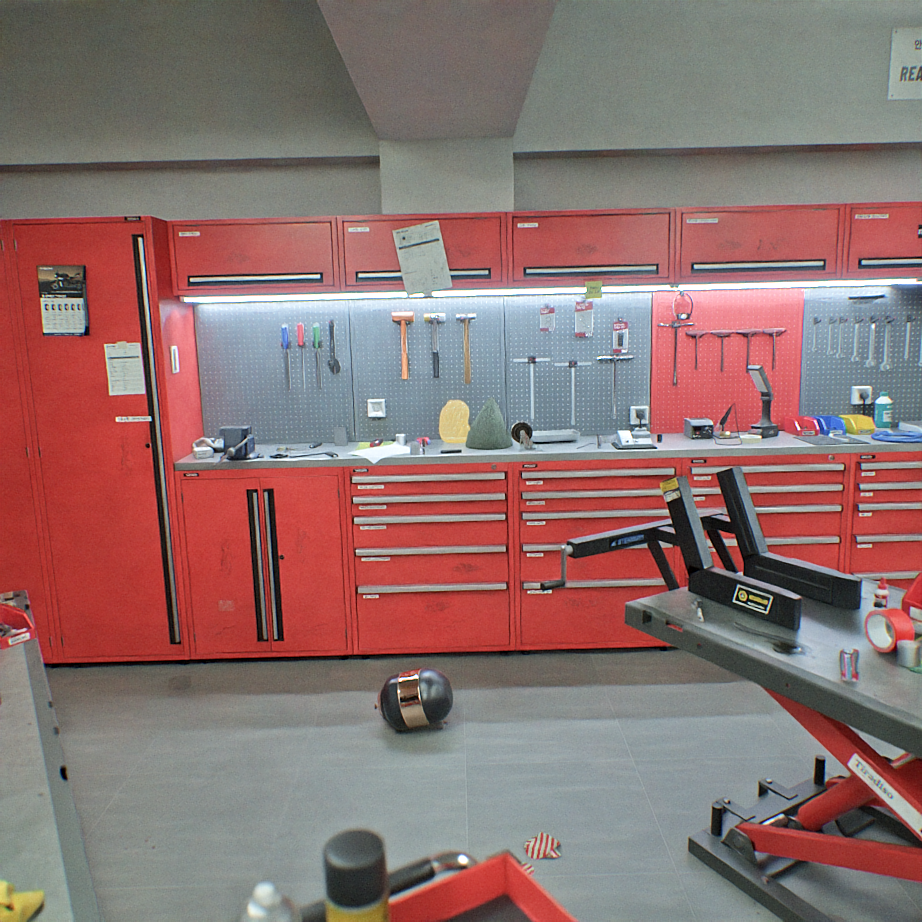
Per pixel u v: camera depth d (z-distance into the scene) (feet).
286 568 12.241
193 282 12.134
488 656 12.608
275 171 12.715
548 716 10.705
